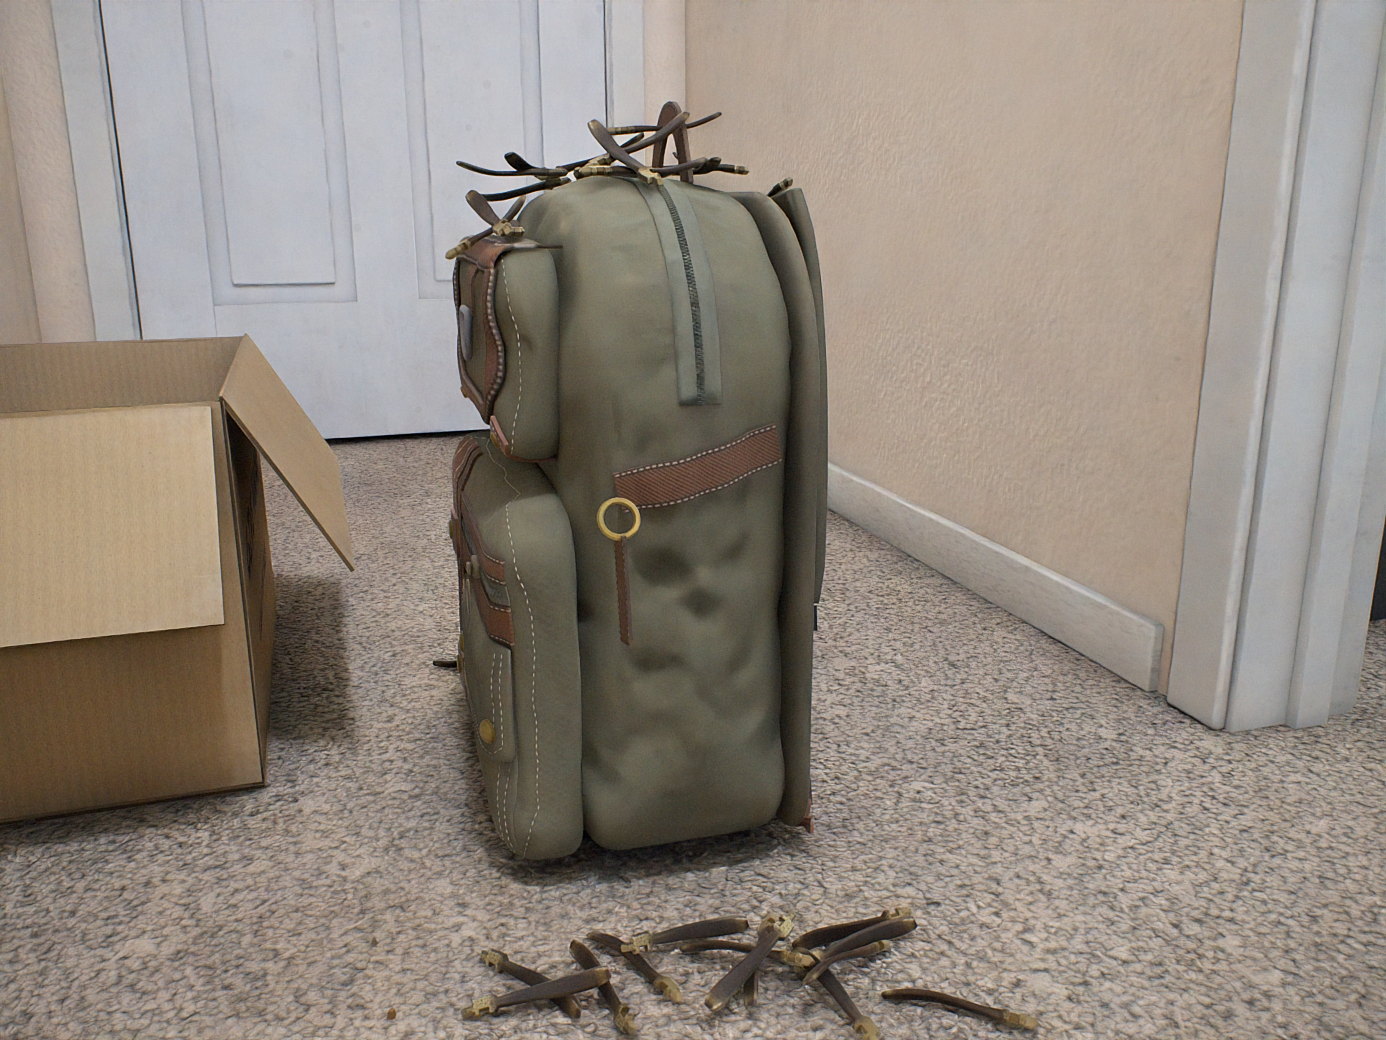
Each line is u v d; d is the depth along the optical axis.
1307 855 0.738
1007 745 0.888
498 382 0.656
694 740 0.676
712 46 1.879
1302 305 0.826
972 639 1.103
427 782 0.833
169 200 1.819
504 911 0.681
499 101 1.940
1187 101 0.896
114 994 0.610
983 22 1.148
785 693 0.718
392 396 1.999
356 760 0.866
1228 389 0.865
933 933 0.660
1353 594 0.911
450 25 1.888
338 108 1.873
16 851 0.745
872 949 0.632
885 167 1.363
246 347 1.030
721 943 0.630
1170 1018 0.591
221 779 0.807
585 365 0.625
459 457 0.843
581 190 0.684
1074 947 0.647
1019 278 1.126
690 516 0.644
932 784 0.828
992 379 1.186
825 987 0.599
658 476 0.634
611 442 0.632
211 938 0.656
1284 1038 0.577
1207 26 0.870
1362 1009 0.597
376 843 0.753
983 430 1.210
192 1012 0.596
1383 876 0.715
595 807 0.693
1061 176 1.051
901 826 0.773
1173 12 0.902
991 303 1.176
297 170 1.870
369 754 0.875
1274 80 0.800
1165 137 0.922
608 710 0.682
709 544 0.653
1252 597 0.879
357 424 1.993
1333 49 0.781
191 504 0.723
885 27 1.335
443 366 2.014
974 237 1.195
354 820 0.782
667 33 1.994
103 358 1.076
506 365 0.654
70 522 0.701
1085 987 0.614
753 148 1.749
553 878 0.714
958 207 1.219
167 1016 0.594
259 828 0.772
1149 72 0.933
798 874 0.718
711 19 1.873
